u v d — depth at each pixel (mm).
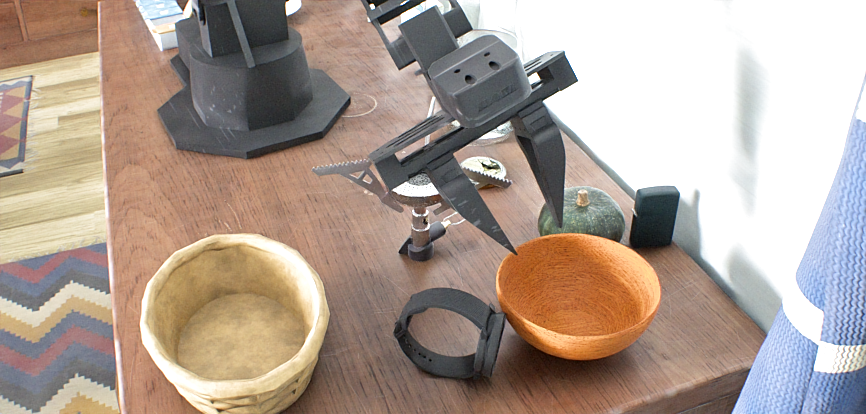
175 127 883
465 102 461
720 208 680
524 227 748
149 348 545
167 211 766
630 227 748
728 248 680
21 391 1699
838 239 385
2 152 2553
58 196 2348
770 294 639
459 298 564
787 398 449
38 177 2435
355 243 727
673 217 708
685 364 603
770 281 636
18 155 2534
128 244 723
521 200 784
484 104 466
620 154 818
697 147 693
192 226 747
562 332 622
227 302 648
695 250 727
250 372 585
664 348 618
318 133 874
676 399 586
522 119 564
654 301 591
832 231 386
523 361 607
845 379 424
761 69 596
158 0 1171
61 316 1906
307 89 917
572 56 869
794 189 589
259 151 848
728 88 637
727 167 660
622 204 779
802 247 592
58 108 2817
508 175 820
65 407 1667
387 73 1015
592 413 565
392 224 751
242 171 826
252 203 778
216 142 855
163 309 601
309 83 920
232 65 841
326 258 709
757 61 598
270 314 637
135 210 768
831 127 540
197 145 852
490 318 572
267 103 869
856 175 368
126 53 1076
